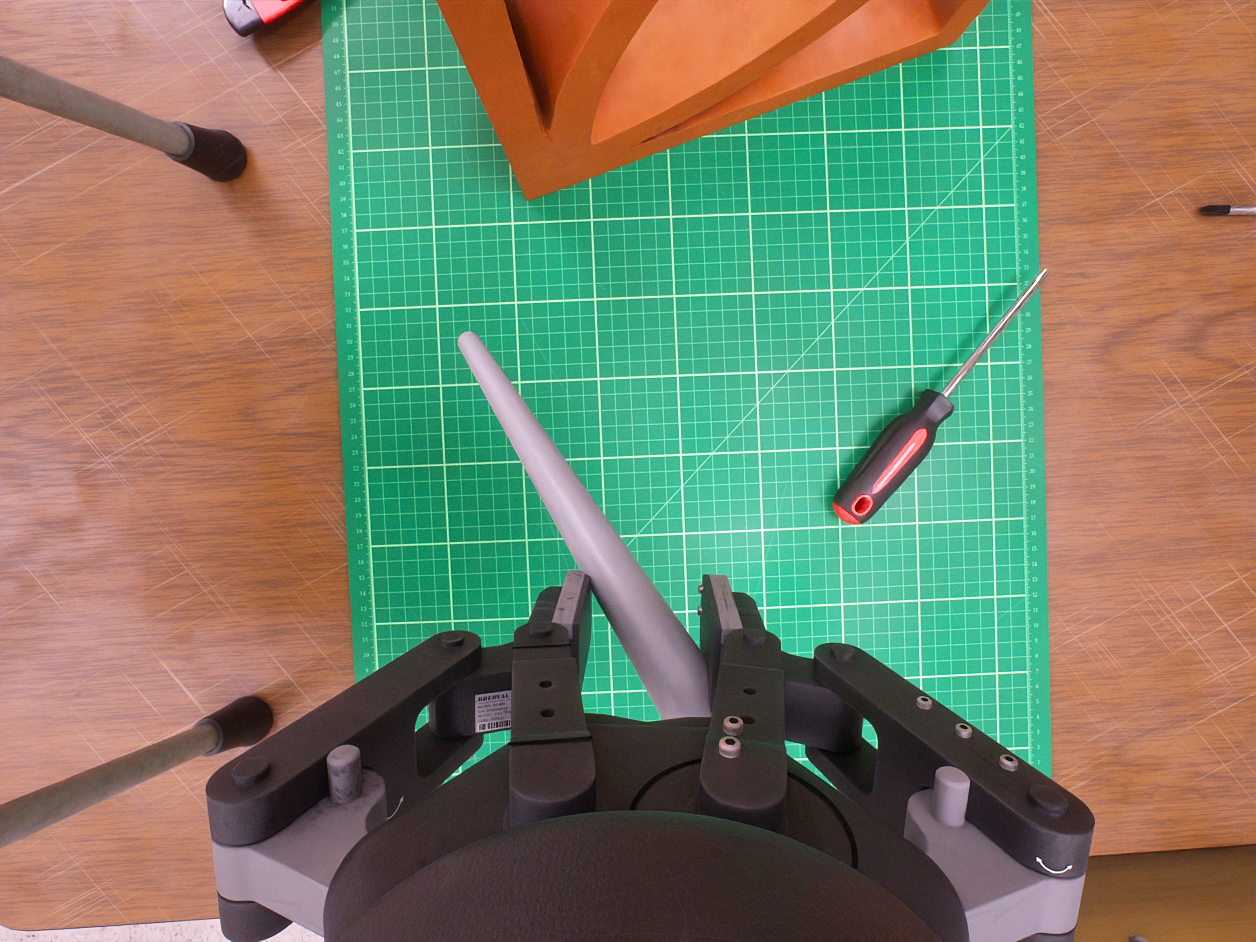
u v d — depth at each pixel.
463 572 0.427
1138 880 0.460
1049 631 0.432
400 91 0.420
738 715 0.111
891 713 0.121
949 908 0.083
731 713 0.112
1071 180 0.425
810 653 0.429
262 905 0.099
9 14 0.420
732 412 0.425
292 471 0.428
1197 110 0.424
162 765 0.355
